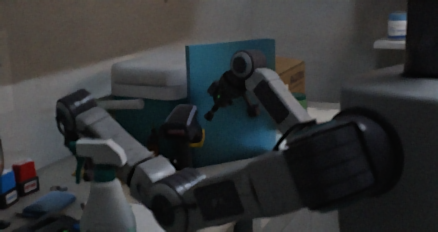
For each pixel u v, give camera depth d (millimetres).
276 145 871
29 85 1602
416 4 910
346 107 876
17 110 1569
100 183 1007
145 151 1126
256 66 1440
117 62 1764
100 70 1873
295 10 2814
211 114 1555
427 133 796
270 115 1420
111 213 1011
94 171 1009
